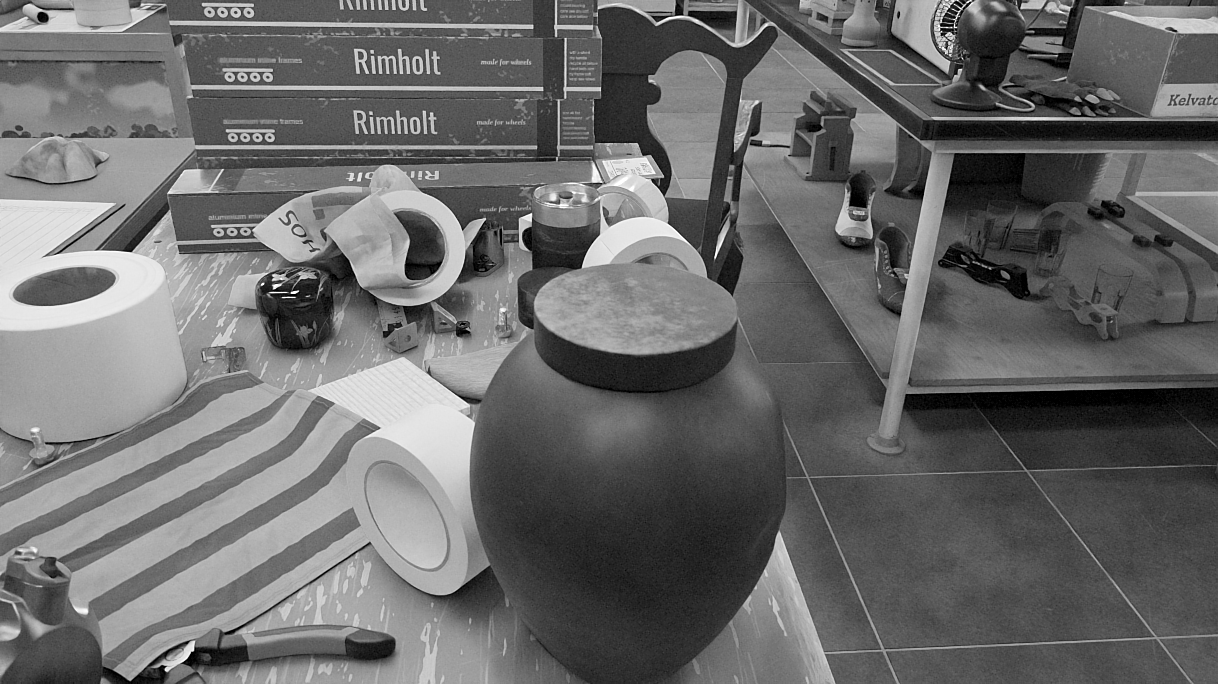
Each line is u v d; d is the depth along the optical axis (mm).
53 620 478
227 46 1140
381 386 834
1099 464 2163
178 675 551
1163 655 1661
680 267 944
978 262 2569
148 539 677
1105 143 1867
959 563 1858
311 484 736
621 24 1661
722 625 519
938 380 2124
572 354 454
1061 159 3034
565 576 467
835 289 2524
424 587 635
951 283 2576
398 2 1132
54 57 2278
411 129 1206
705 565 465
